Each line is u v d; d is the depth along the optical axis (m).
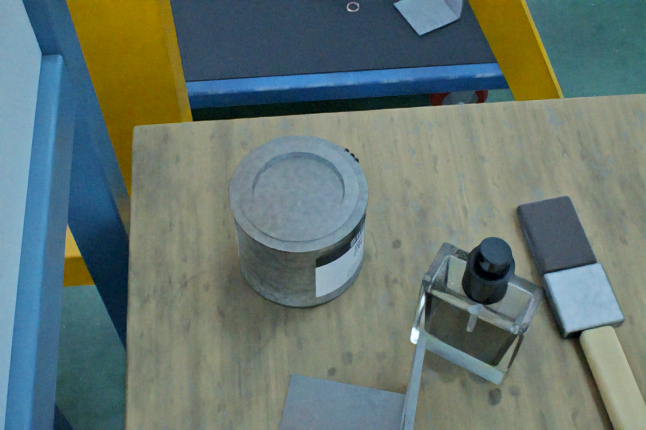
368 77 1.443
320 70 1.447
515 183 0.604
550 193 0.600
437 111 0.635
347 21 1.502
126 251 0.695
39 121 0.479
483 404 0.524
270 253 0.506
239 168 0.524
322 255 0.506
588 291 0.549
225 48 1.471
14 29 0.450
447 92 1.544
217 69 1.448
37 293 0.427
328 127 0.627
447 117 0.632
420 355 0.448
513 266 0.457
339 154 0.527
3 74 0.427
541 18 1.739
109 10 0.794
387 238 0.581
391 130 0.626
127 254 0.699
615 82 1.657
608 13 1.747
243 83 1.435
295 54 1.464
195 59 1.458
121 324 0.801
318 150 0.529
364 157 0.614
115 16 0.800
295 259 0.505
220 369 0.535
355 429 0.512
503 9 0.860
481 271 0.454
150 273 0.568
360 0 1.527
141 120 0.928
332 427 0.512
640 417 0.508
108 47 0.833
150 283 0.564
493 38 0.894
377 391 0.524
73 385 1.350
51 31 0.490
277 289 0.541
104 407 1.333
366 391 0.524
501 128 0.627
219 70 1.446
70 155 0.508
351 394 0.523
